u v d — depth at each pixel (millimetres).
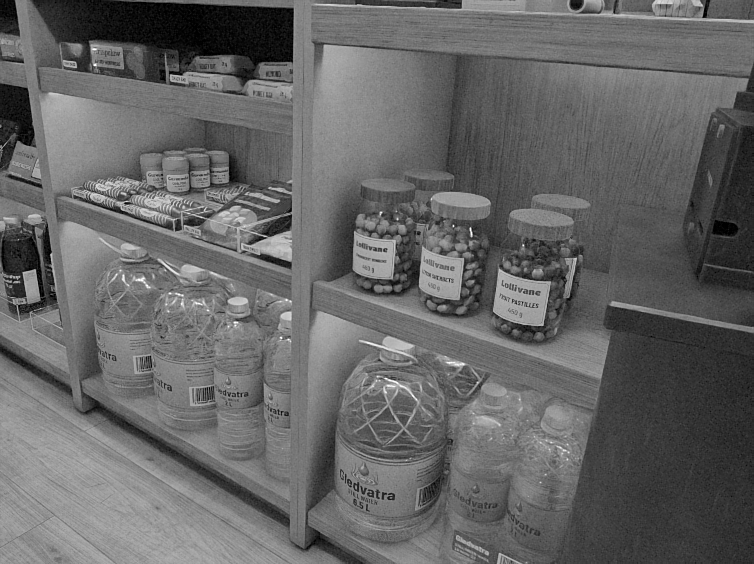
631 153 983
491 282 987
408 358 919
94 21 1225
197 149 1462
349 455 978
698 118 917
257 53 1359
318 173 860
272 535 1140
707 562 273
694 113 919
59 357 1498
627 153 987
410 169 1066
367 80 899
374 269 887
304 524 1078
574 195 1053
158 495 1218
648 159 972
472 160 1141
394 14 651
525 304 767
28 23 1127
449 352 806
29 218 1783
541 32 572
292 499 1078
